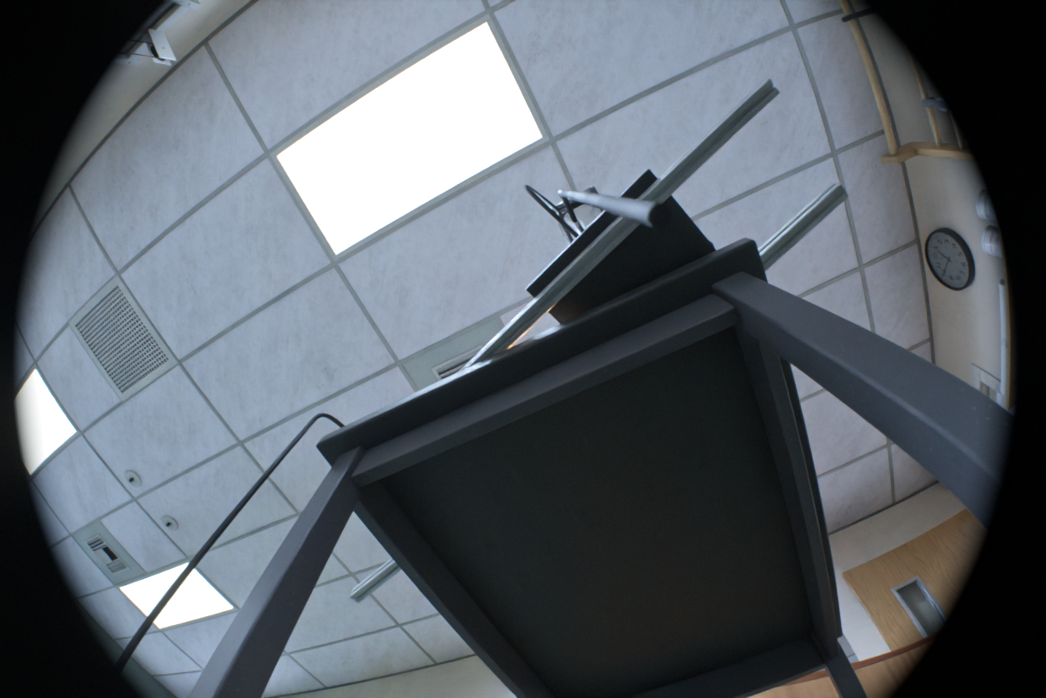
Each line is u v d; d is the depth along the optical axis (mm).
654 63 1789
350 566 2978
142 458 2699
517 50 1790
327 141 1950
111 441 2662
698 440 551
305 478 2693
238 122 1916
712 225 2046
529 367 519
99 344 2377
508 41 1777
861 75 1741
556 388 463
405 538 583
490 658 642
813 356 299
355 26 1758
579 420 545
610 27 1740
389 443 551
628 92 1841
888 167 1892
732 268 467
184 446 2641
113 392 2510
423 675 3351
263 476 459
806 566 599
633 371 517
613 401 533
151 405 2533
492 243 2112
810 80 1769
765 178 1952
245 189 2037
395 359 2356
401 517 596
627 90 1838
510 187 2013
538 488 587
